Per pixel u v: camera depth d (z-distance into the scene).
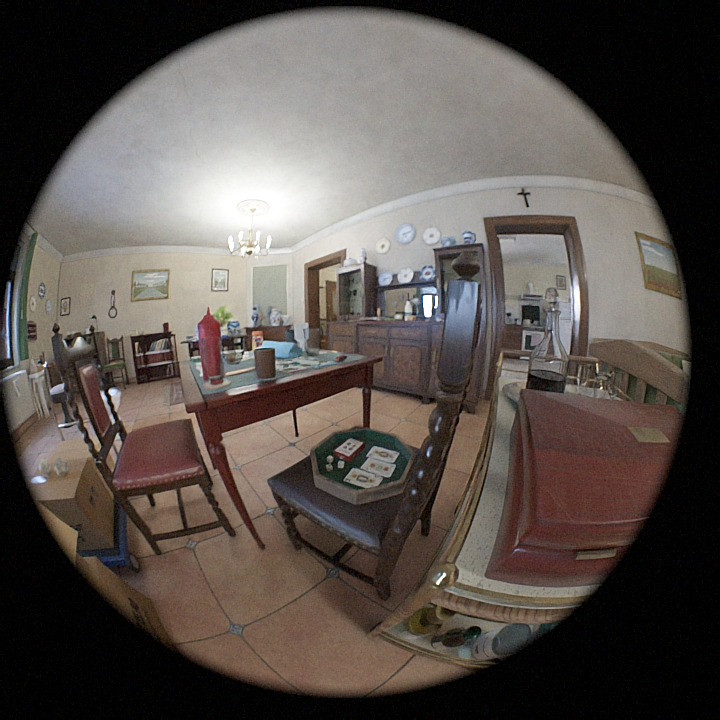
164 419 1.480
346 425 1.681
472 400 1.670
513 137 0.641
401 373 2.194
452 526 0.470
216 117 0.611
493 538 0.090
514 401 0.349
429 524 0.592
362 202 2.411
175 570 0.262
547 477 0.068
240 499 0.479
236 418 0.488
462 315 0.177
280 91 0.544
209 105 0.454
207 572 0.328
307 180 1.839
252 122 0.808
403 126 0.962
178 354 3.205
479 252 1.573
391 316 2.707
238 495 0.474
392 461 0.538
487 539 0.091
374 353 2.417
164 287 2.812
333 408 2.042
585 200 0.641
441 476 0.543
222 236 2.984
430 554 0.489
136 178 0.777
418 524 0.662
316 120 0.923
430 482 0.225
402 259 2.501
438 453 0.218
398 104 0.712
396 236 2.469
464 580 0.062
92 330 0.384
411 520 0.259
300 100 0.674
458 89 0.397
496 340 1.832
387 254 2.643
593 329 0.989
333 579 0.420
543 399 0.175
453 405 0.200
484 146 0.927
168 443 0.532
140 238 1.947
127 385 2.280
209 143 0.877
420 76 0.378
